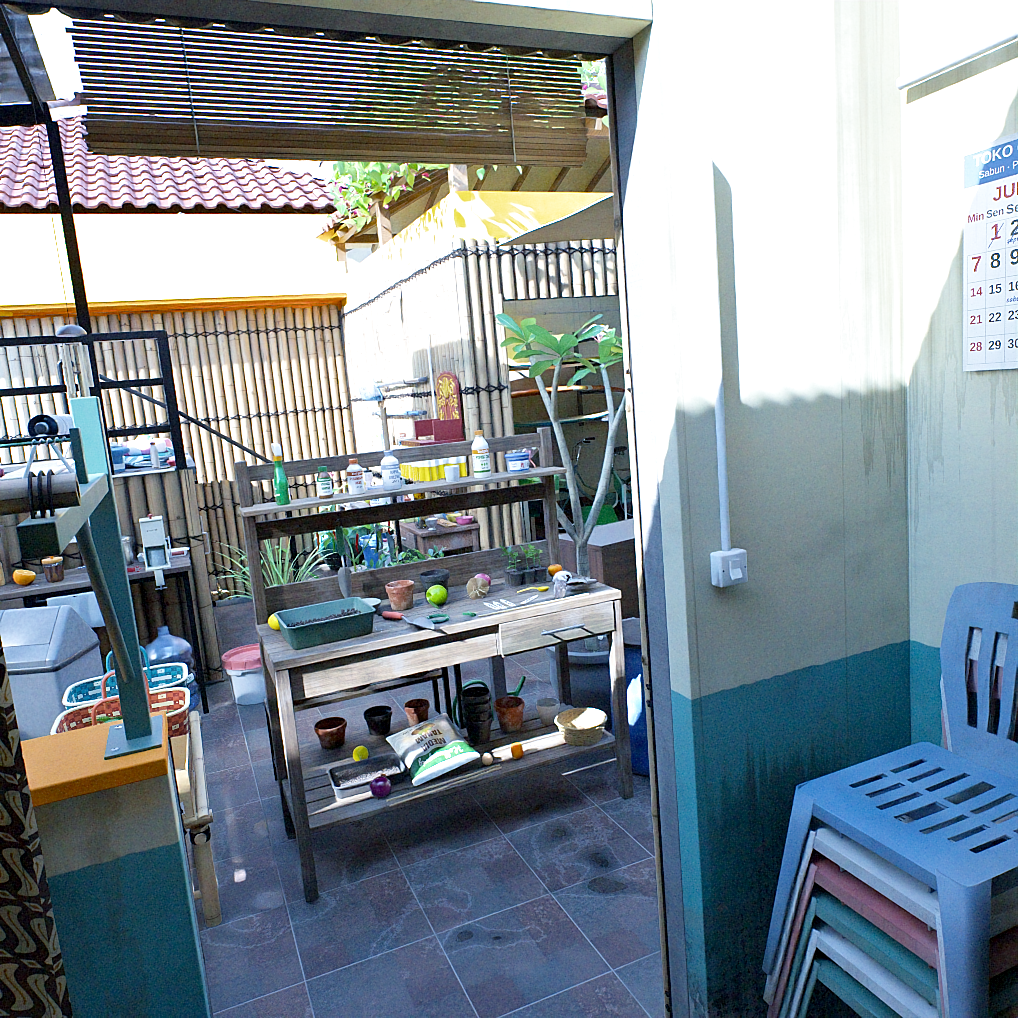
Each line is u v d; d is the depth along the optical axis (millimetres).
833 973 1623
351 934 2513
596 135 5225
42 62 3900
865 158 1703
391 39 1472
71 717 2915
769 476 1691
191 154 1418
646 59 1509
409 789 2912
